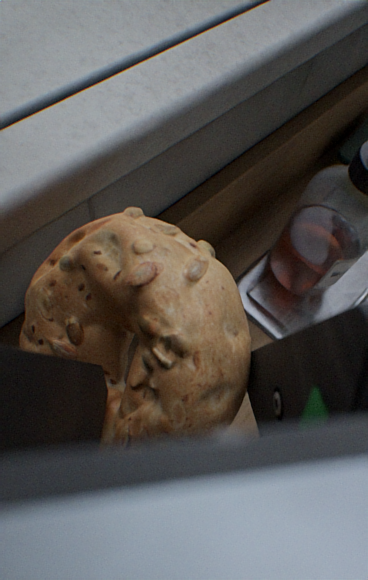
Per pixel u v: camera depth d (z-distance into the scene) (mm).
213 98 173
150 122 153
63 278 123
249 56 179
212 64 170
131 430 117
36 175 131
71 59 149
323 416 60
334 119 362
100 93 148
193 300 105
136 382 116
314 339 62
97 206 198
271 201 389
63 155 136
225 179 279
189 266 107
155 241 109
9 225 131
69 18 155
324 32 210
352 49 315
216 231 324
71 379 88
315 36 206
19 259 180
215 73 169
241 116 249
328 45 225
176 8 174
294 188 403
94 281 116
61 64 147
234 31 181
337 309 378
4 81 138
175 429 106
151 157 168
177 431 107
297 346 71
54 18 153
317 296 376
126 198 213
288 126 314
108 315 125
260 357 106
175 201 260
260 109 263
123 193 207
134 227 112
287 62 202
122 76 154
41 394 69
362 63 357
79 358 134
